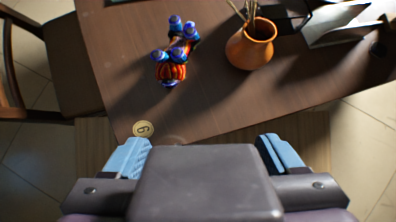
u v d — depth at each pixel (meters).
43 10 1.264
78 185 0.087
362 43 0.415
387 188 1.085
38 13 1.263
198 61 0.421
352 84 0.407
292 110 0.406
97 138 0.520
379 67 0.409
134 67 0.423
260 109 0.408
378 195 1.083
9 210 1.140
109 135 0.520
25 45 1.242
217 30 0.426
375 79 0.406
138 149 0.128
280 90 0.410
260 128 0.511
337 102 1.147
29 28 0.722
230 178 0.058
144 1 0.438
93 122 0.524
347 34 0.378
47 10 1.262
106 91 0.420
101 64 0.426
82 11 0.441
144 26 0.432
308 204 0.073
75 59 0.734
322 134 0.504
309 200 0.075
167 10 0.434
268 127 0.510
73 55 0.736
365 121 1.130
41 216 1.131
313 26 0.418
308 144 0.503
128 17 0.435
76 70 0.730
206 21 0.429
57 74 0.731
